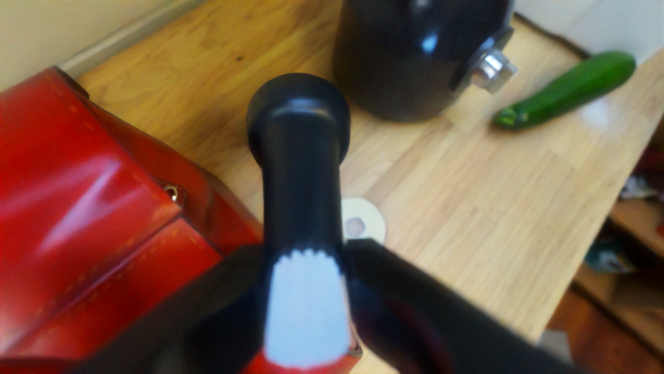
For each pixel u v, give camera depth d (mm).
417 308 61
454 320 58
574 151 356
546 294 295
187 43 354
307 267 78
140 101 322
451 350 51
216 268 79
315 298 71
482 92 373
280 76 146
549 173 343
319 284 75
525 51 404
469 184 328
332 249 84
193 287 72
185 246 98
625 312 1117
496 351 50
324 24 384
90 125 90
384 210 308
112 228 89
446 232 307
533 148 352
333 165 117
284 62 358
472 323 57
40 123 88
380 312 69
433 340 56
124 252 90
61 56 304
